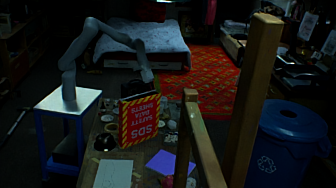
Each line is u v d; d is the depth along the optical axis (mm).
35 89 3892
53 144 2900
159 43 4811
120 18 6168
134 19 6132
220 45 6384
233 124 430
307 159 2180
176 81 4474
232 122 434
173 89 4212
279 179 2270
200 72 4881
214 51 5961
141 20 5919
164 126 1979
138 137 1773
